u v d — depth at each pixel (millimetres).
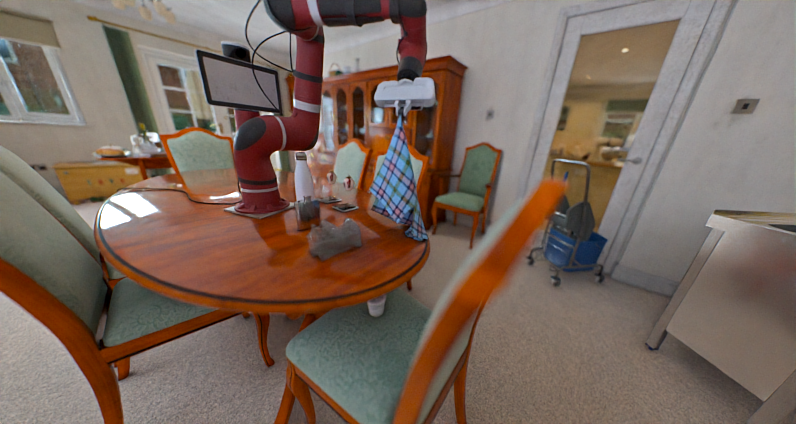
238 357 1082
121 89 3110
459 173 2864
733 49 1357
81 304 623
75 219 880
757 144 1381
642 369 1171
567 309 1566
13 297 516
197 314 785
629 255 1876
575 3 1776
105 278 844
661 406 1005
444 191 2840
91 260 763
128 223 753
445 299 296
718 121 1449
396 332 687
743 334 943
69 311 592
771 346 872
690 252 1658
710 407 1015
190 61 3645
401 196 735
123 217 794
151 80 3381
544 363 1166
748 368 925
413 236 804
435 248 2298
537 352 1225
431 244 2378
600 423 927
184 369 1011
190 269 543
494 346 1243
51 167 2597
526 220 276
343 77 3121
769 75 1305
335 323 711
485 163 2489
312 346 648
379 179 782
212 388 947
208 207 946
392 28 2958
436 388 522
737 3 1320
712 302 1039
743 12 1310
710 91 1442
